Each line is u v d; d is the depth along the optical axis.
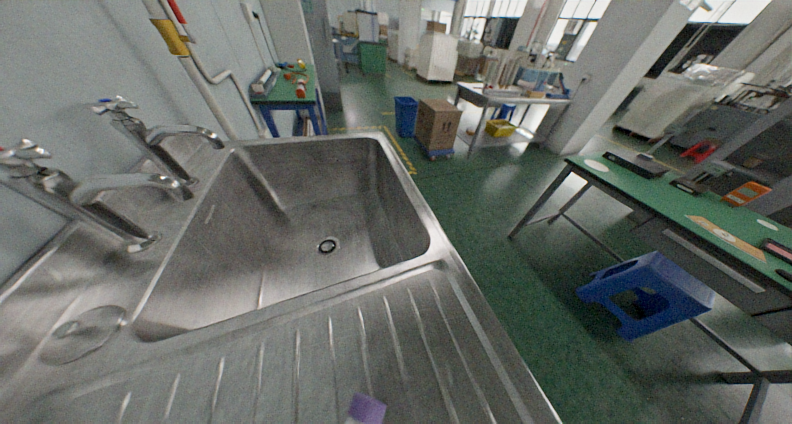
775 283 0.564
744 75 4.105
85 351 0.208
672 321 0.935
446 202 1.839
